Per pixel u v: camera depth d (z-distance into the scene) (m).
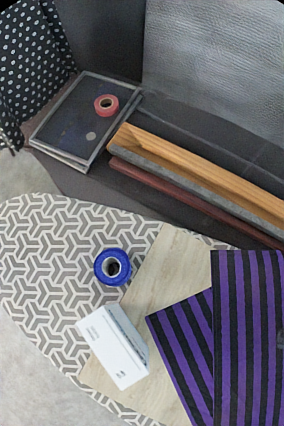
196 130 0.659
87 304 0.415
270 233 0.551
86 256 0.436
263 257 0.435
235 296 0.413
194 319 0.405
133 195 0.617
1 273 0.427
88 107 0.661
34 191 1.390
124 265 0.382
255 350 0.388
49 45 0.729
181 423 0.358
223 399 0.367
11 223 0.452
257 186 0.574
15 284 0.422
